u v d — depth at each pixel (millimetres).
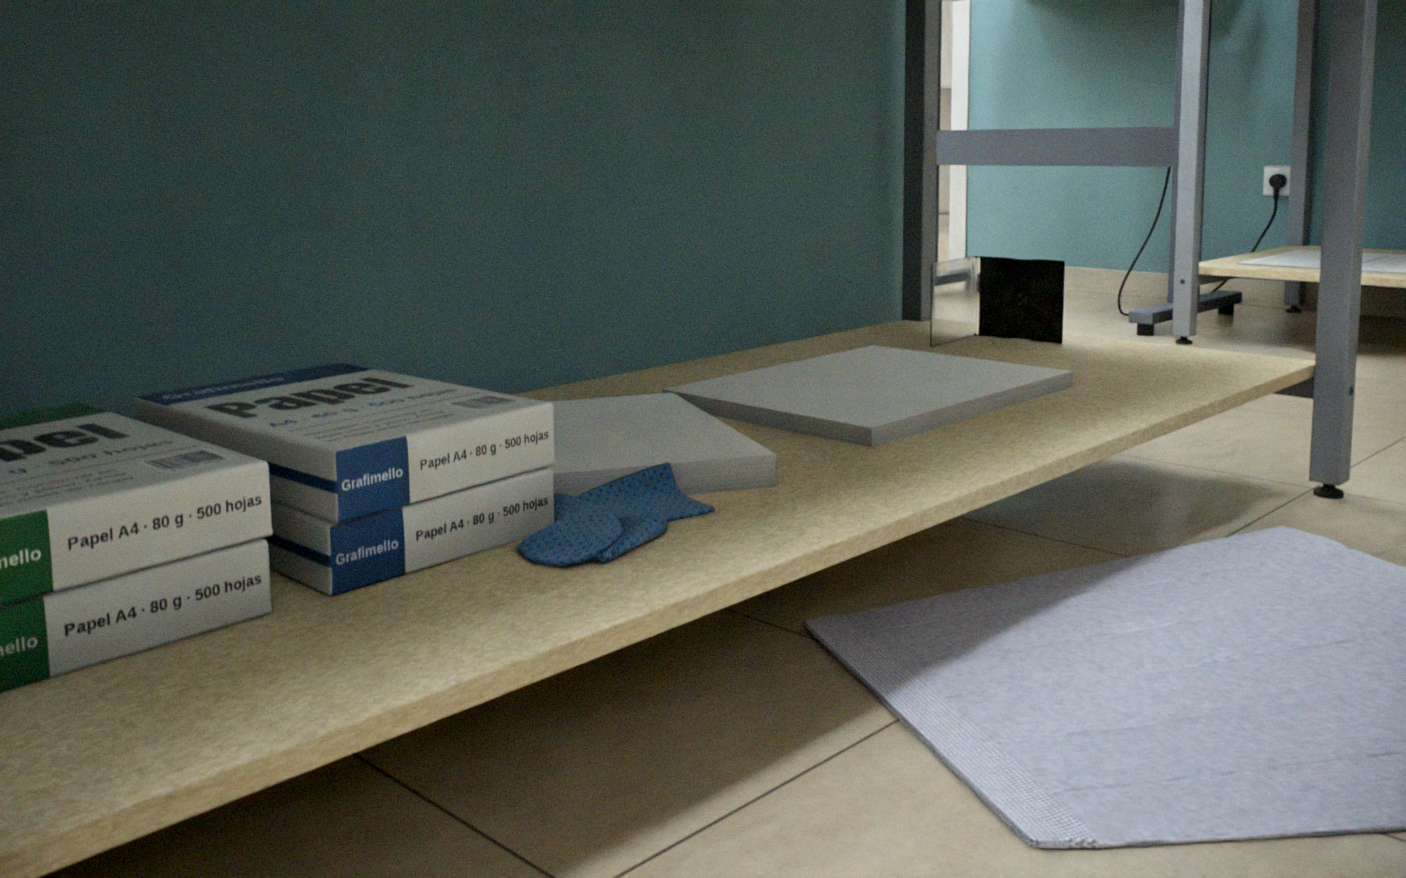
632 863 883
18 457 880
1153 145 3216
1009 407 1476
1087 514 1662
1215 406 1496
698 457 1150
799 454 1276
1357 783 956
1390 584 1360
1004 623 1274
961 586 1407
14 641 752
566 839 914
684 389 1508
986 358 1794
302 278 1432
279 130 1398
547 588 910
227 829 935
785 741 1056
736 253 1933
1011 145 3499
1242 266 2915
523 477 1014
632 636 852
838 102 2074
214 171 1351
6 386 1225
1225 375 1645
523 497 1014
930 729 1056
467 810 956
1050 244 3978
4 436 945
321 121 1433
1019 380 1530
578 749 1048
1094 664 1174
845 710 1111
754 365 1769
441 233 1557
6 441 928
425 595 900
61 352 1257
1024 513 1670
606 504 1099
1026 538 1568
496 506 995
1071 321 3323
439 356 1570
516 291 1645
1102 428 1366
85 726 707
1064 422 1396
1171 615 1290
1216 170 3592
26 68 1213
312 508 910
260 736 691
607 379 1685
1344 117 1651
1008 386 1496
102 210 1273
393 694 740
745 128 1923
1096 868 868
